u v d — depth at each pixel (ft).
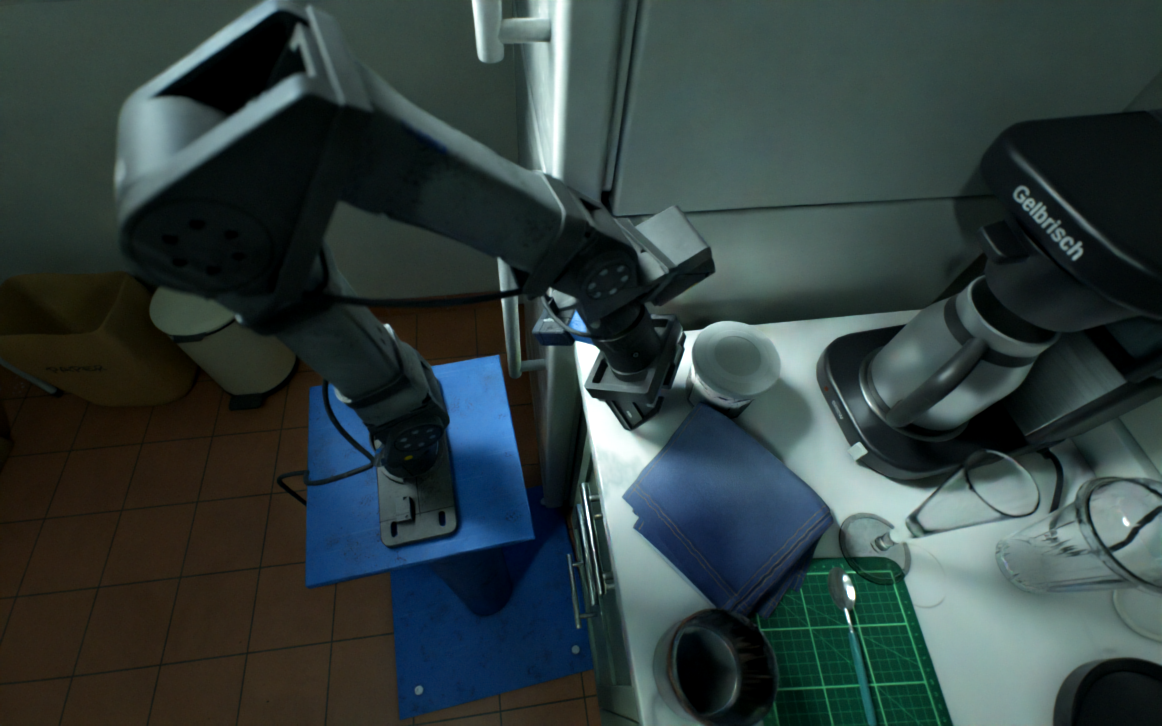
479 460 1.877
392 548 1.699
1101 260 1.112
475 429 1.942
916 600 1.711
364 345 1.168
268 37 0.808
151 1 3.084
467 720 3.904
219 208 0.713
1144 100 1.766
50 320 4.782
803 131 1.617
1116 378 1.565
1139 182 1.202
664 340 1.709
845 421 1.975
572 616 4.290
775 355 1.849
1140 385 1.519
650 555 1.755
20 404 5.102
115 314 4.280
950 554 1.798
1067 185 1.180
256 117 0.650
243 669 4.005
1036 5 1.370
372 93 0.783
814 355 2.230
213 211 0.712
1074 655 1.638
